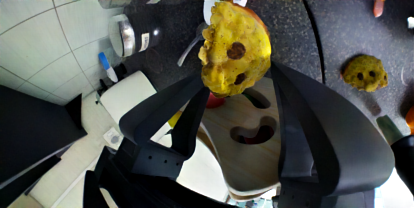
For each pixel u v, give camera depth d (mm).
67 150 383
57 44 123
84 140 503
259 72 63
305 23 81
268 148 65
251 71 56
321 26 69
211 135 90
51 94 213
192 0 139
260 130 106
